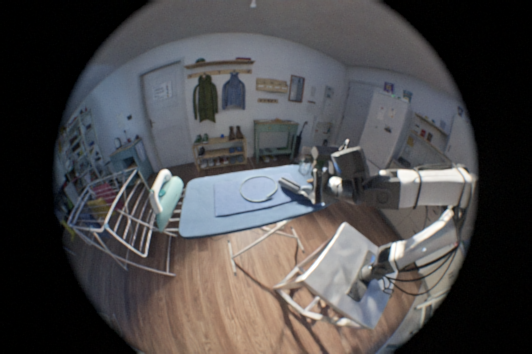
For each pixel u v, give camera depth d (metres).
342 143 2.619
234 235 1.211
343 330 0.344
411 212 0.829
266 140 2.443
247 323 0.519
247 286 0.805
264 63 1.445
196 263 0.899
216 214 0.428
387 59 0.533
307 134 2.633
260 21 0.653
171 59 0.871
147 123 1.395
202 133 1.932
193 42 0.820
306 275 0.275
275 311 0.625
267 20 0.628
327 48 1.150
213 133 2.007
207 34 0.799
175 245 0.990
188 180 1.856
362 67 1.274
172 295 0.562
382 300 0.135
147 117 1.348
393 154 1.134
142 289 0.447
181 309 0.482
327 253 0.327
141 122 1.280
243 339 0.380
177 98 1.436
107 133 0.889
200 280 0.774
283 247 1.137
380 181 0.152
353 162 0.196
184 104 1.484
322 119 2.473
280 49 1.299
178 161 2.162
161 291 0.544
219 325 0.462
